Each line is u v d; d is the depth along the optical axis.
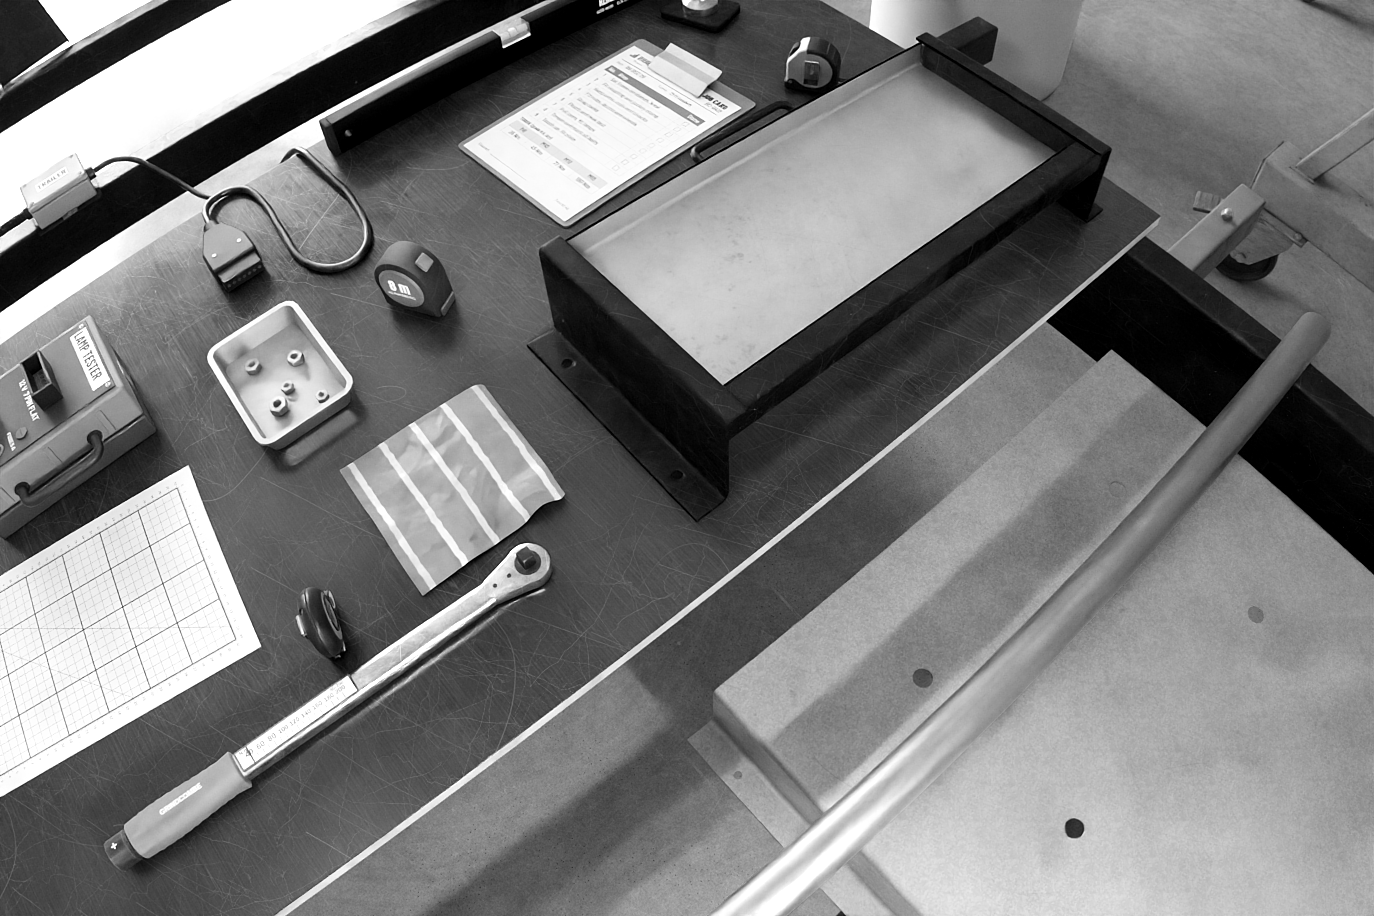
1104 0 2.416
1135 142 2.089
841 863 0.758
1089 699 0.892
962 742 0.802
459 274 1.134
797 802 0.908
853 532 1.587
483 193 1.208
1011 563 0.975
